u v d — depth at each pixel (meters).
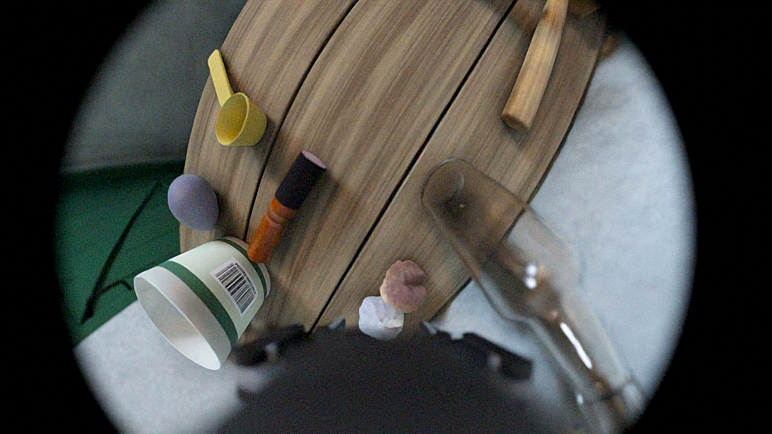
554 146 0.144
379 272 0.213
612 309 0.060
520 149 0.152
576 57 0.095
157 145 0.627
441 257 0.202
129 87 0.302
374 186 0.178
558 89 0.118
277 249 0.210
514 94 0.118
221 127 0.133
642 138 0.054
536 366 0.092
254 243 0.176
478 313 0.181
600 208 0.091
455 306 0.224
